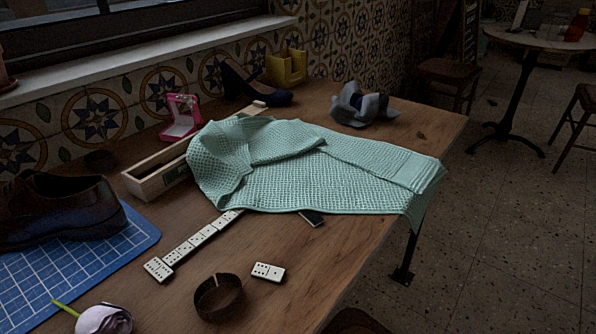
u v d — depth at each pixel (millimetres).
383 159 734
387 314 1210
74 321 433
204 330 424
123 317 413
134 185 622
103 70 754
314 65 1506
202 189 652
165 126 890
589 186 1822
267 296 464
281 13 1288
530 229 1556
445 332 1151
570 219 1608
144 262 514
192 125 852
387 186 664
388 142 813
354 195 641
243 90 990
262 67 1231
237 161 718
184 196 647
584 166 1983
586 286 1294
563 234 1526
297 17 1243
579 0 3046
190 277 491
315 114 944
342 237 556
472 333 1146
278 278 480
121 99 844
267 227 576
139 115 900
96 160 755
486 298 1258
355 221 587
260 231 568
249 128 818
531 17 1810
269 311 446
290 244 544
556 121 2477
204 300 459
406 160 730
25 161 716
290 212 607
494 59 3760
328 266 507
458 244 1484
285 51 1154
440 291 1287
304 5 1302
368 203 622
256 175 697
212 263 512
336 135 815
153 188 632
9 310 442
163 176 643
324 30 1474
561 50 1552
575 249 1451
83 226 529
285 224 582
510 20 3957
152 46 918
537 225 1577
